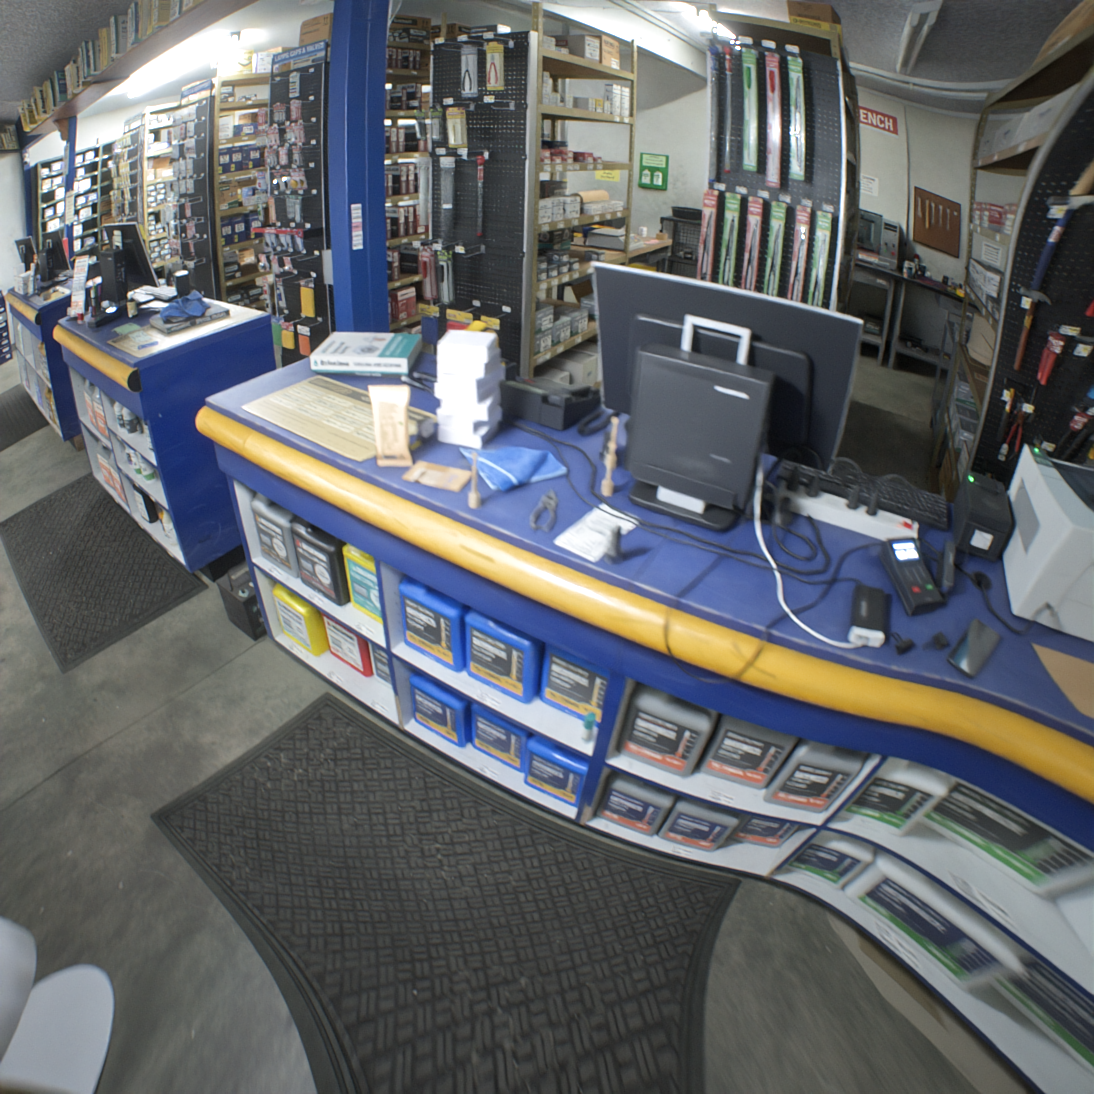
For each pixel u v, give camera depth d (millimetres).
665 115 5949
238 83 4729
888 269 4661
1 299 4694
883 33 2476
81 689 1660
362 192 1924
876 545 1022
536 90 2710
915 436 3705
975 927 841
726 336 1055
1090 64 1764
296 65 3569
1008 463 1827
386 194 4146
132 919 1019
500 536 1101
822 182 2101
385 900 1175
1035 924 775
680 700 1126
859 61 3392
